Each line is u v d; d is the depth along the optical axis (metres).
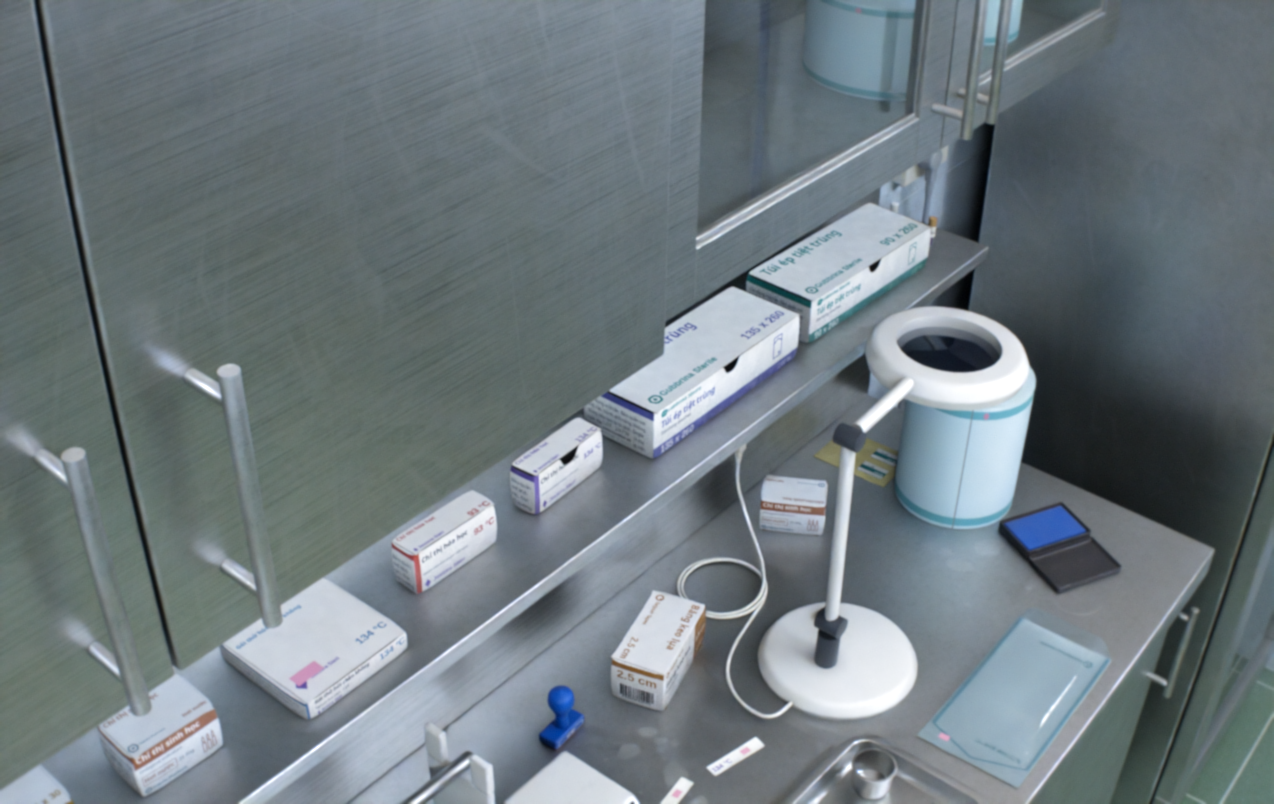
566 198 0.937
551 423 1.019
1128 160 1.976
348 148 0.772
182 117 0.679
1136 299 2.065
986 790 1.598
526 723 1.685
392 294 0.844
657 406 1.530
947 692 1.726
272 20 0.698
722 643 1.798
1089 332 2.144
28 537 0.698
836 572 1.640
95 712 0.777
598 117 0.930
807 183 1.235
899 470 2.018
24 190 0.624
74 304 0.670
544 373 0.990
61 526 0.713
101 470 0.721
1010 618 1.833
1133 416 2.155
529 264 0.933
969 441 1.897
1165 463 2.151
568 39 0.878
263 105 0.715
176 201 0.696
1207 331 2.008
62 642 0.740
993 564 1.920
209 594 0.816
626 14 0.912
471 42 0.814
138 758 1.137
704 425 1.605
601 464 1.546
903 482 2.007
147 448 0.740
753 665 1.766
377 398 0.868
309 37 0.721
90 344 0.686
